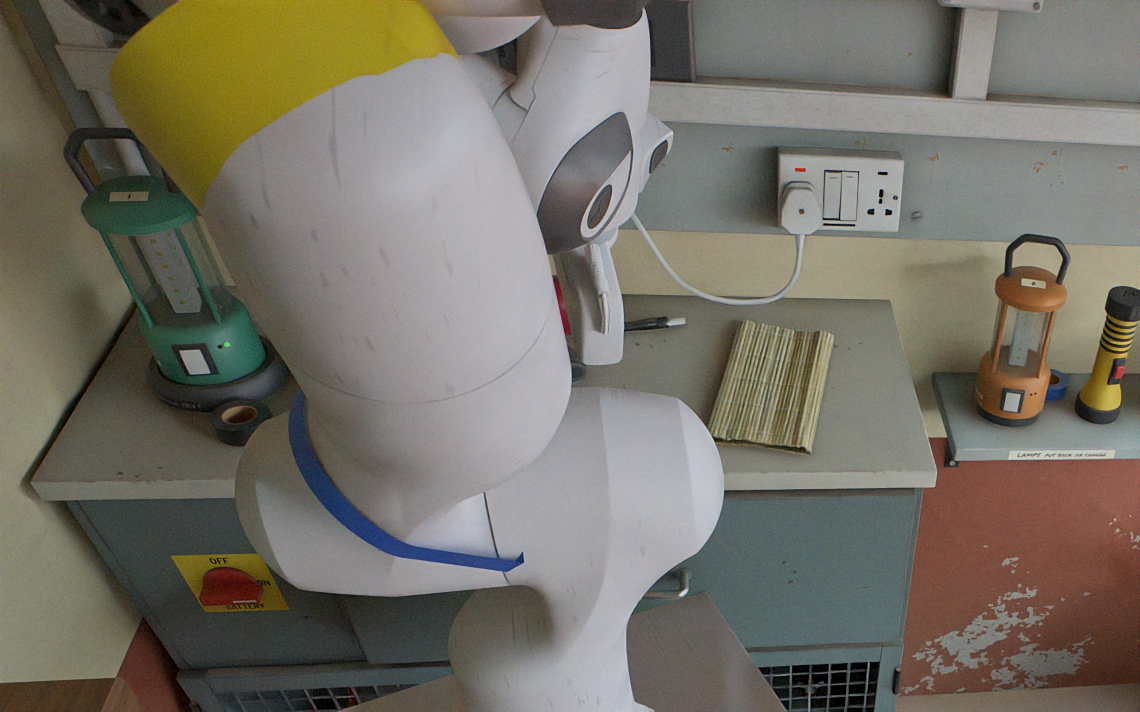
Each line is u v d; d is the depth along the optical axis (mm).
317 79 296
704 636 975
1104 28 1128
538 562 563
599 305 801
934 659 1949
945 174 1224
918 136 1185
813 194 1163
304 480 496
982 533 1715
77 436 1005
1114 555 1808
